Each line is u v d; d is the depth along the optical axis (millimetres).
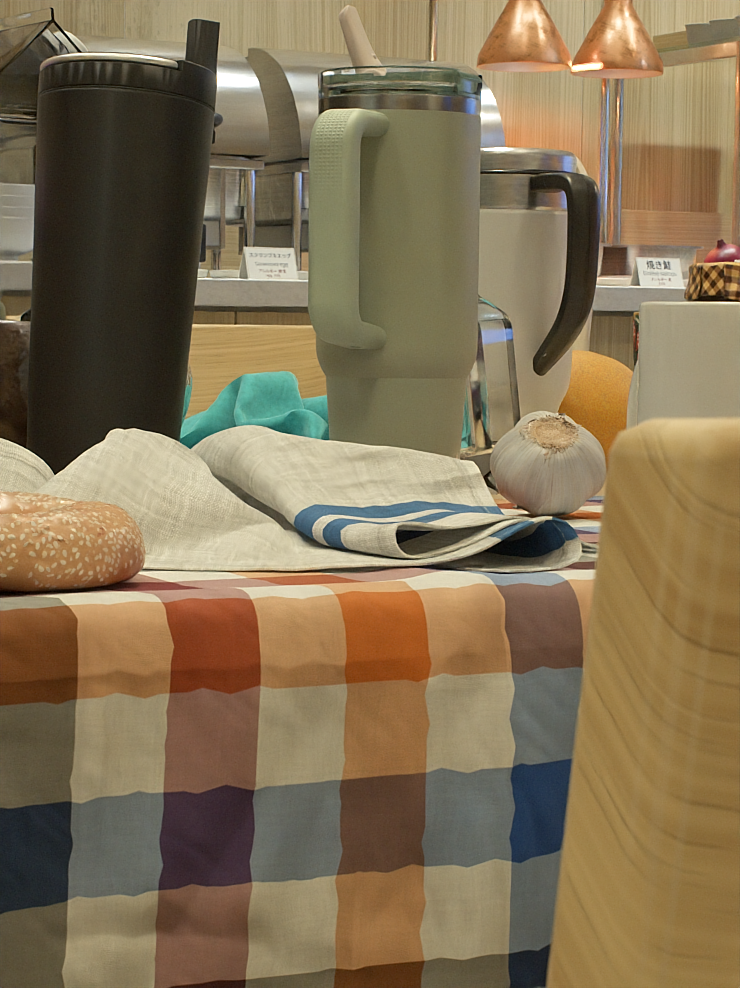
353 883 752
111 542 753
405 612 757
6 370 1104
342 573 821
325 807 744
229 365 2056
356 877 752
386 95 1059
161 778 719
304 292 3513
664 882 256
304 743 738
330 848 747
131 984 723
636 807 256
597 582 261
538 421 1045
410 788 758
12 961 698
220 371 2051
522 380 1227
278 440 934
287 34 4267
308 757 740
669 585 250
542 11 4149
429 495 936
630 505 255
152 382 1048
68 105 1047
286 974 744
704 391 886
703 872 256
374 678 748
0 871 693
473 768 765
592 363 1317
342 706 744
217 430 1361
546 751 779
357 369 1075
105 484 857
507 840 770
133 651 710
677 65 4688
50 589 746
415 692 757
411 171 1061
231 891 733
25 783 695
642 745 254
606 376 1314
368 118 1039
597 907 262
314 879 745
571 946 266
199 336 2045
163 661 714
